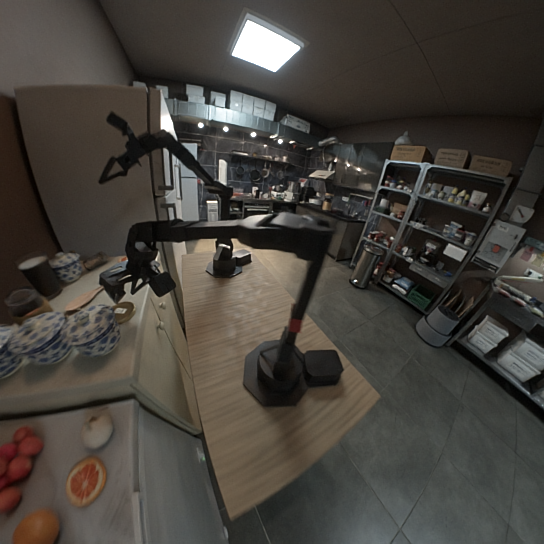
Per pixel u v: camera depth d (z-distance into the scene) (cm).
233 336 51.8
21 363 16.5
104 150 51.6
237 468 22.2
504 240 103.6
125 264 30.3
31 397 14.1
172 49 106.3
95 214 62.0
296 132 267.9
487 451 52.9
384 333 159.3
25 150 34.1
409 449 66.1
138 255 27.2
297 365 38.0
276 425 30.7
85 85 34.5
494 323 108.4
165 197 77.8
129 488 13.1
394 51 84.5
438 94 112.9
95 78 67.2
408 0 41.1
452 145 146.2
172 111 169.9
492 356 107.5
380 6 51.1
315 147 304.1
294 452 25.9
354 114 227.9
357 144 243.7
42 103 28.8
